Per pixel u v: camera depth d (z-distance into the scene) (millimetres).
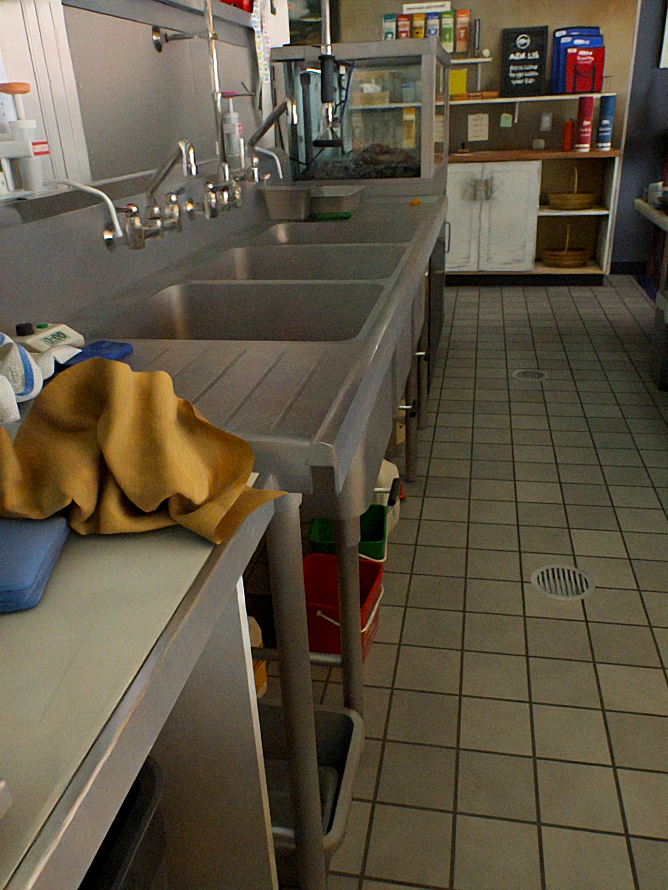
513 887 1248
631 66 4930
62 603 529
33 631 502
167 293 1533
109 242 1437
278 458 736
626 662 1733
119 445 594
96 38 1488
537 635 1834
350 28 5146
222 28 2172
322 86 1795
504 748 1518
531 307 4756
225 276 1878
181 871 947
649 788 1415
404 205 2622
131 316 1379
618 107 5048
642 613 1895
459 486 2568
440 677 1714
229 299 1551
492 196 5022
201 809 886
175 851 931
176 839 920
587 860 1287
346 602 1339
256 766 835
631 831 1334
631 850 1300
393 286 1349
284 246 1934
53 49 1336
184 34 1739
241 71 2366
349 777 1276
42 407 612
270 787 1434
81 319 1311
